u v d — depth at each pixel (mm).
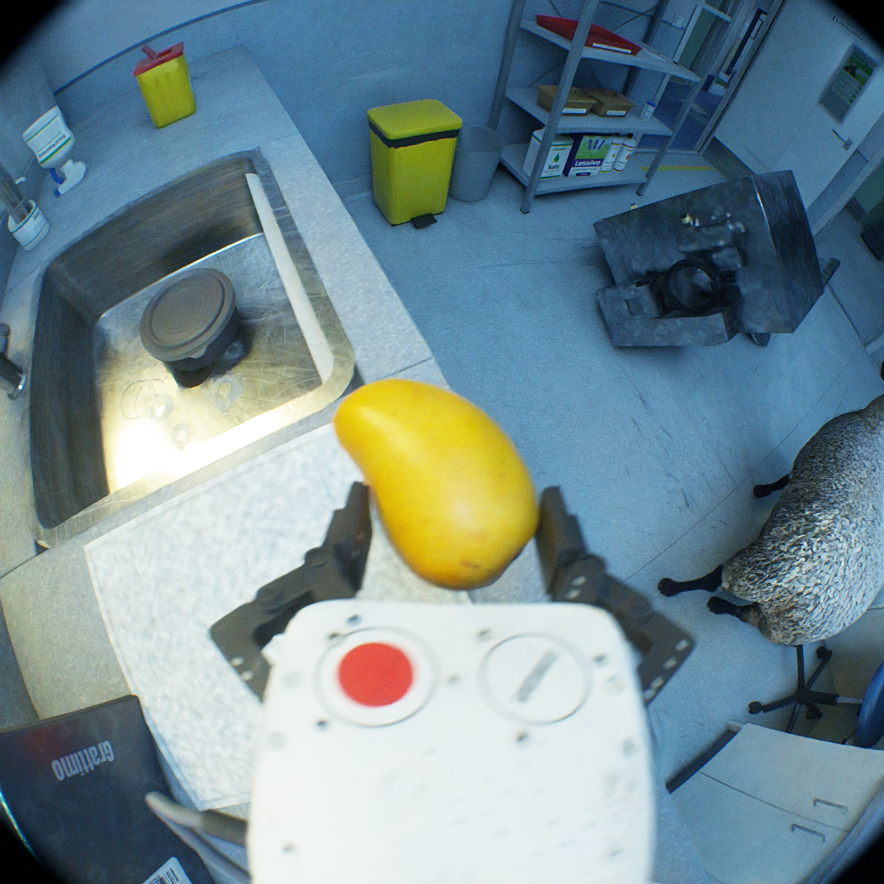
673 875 229
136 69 383
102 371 560
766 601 793
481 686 87
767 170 1865
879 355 1791
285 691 84
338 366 393
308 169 496
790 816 438
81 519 310
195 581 310
